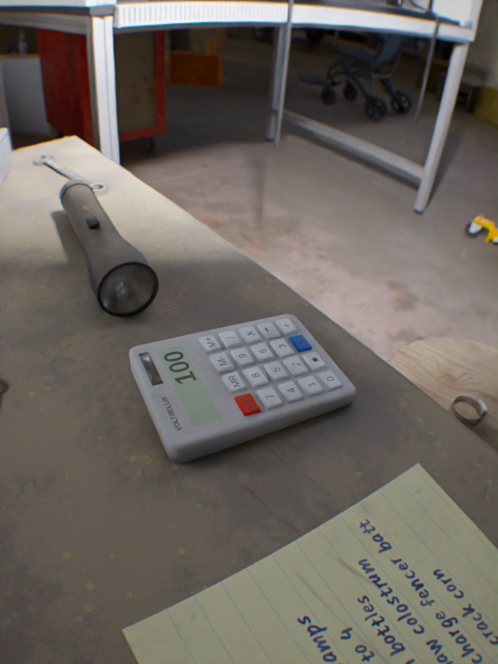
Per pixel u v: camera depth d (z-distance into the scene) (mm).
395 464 308
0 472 286
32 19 1110
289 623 229
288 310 425
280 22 1097
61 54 2083
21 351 369
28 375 351
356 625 228
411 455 314
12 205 561
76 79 2042
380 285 1703
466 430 331
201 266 470
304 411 323
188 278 454
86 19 852
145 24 867
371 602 238
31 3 1014
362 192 2323
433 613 232
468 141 3321
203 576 248
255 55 5490
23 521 263
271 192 2239
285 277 1702
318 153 2714
